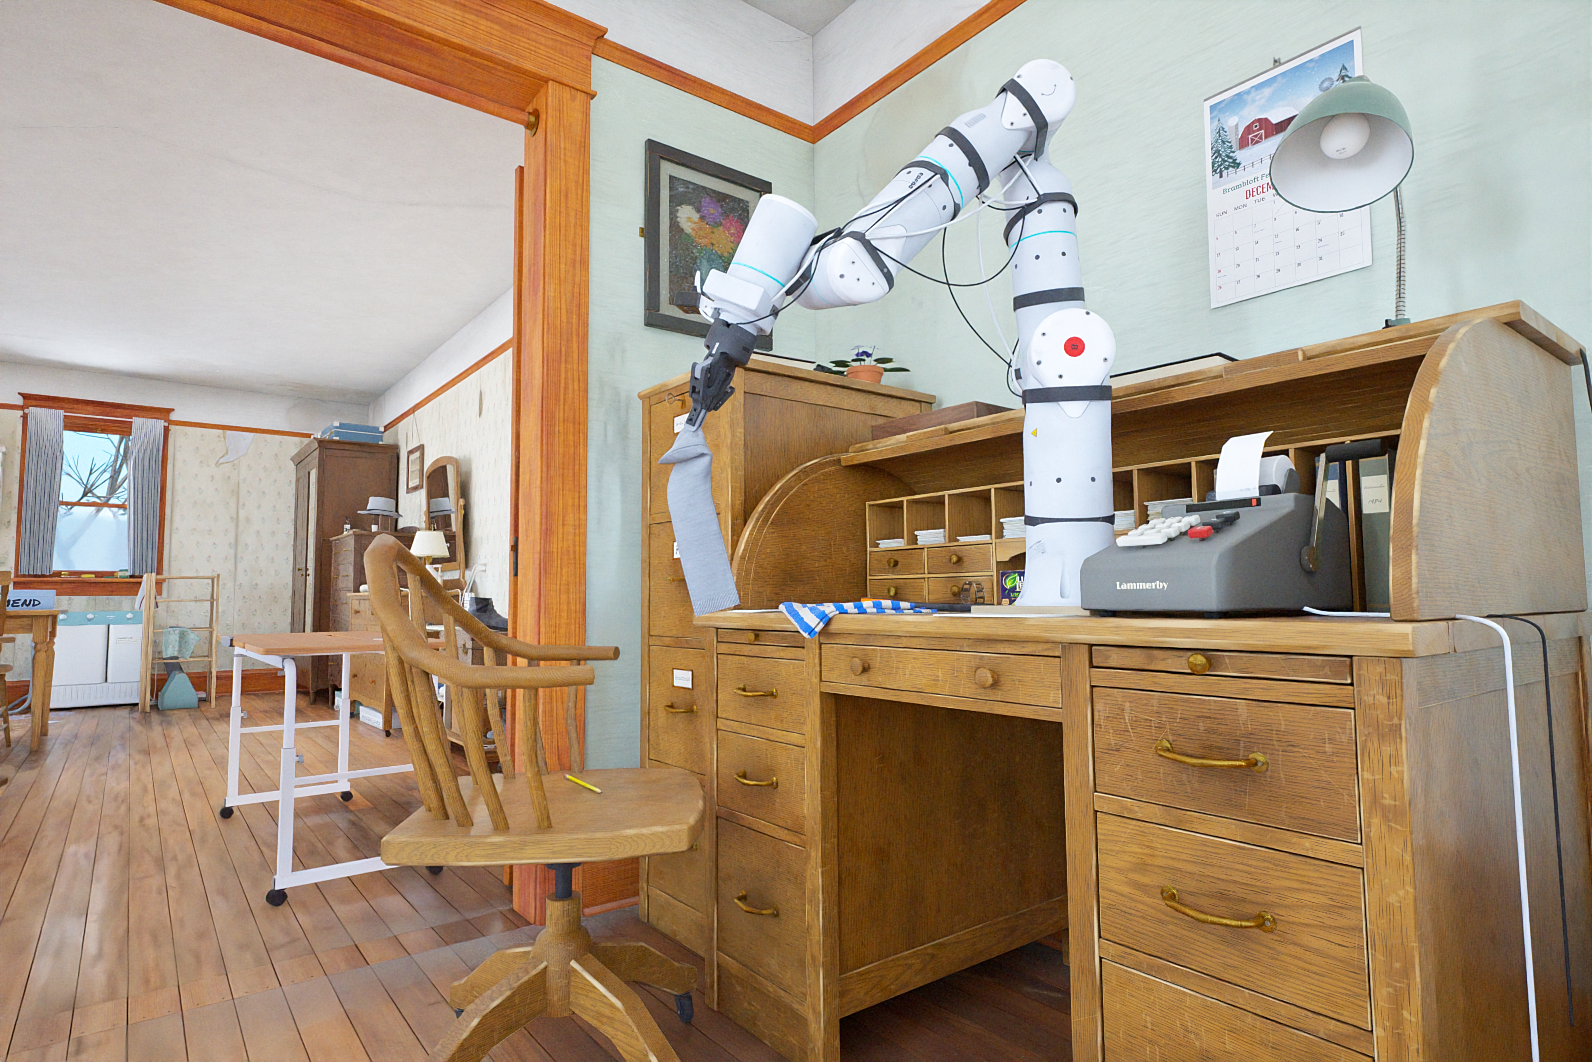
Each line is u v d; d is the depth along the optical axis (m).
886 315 2.480
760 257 1.283
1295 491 1.162
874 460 1.849
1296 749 0.845
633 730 2.270
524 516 2.230
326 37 2.037
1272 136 1.639
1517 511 1.035
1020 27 2.134
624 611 2.275
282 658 2.315
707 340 1.314
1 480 6.421
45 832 2.962
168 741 4.870
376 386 7.348
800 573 1.844
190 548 7.163
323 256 4.574
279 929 2.065
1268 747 0.866
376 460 6.918
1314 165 1.251
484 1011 1.270
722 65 2.578
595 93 2.279
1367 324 1.505
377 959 1.887
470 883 2.386
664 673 2.063
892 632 1.269
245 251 4.504
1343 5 1.556
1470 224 1.394
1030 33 2.109
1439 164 1.431
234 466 7.386
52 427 6.632
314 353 6.361
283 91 3.096
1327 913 0.819
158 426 7.028
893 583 1.883
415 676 1.194
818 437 2.035
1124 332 1.876
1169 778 0.946
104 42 2.825
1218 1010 0.896
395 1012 1.644
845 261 1.204
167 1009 1.667
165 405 7.118
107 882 2.426
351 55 1.996
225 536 7.316
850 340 2.602
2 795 3.540
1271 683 0.865
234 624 7.318
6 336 5.923
